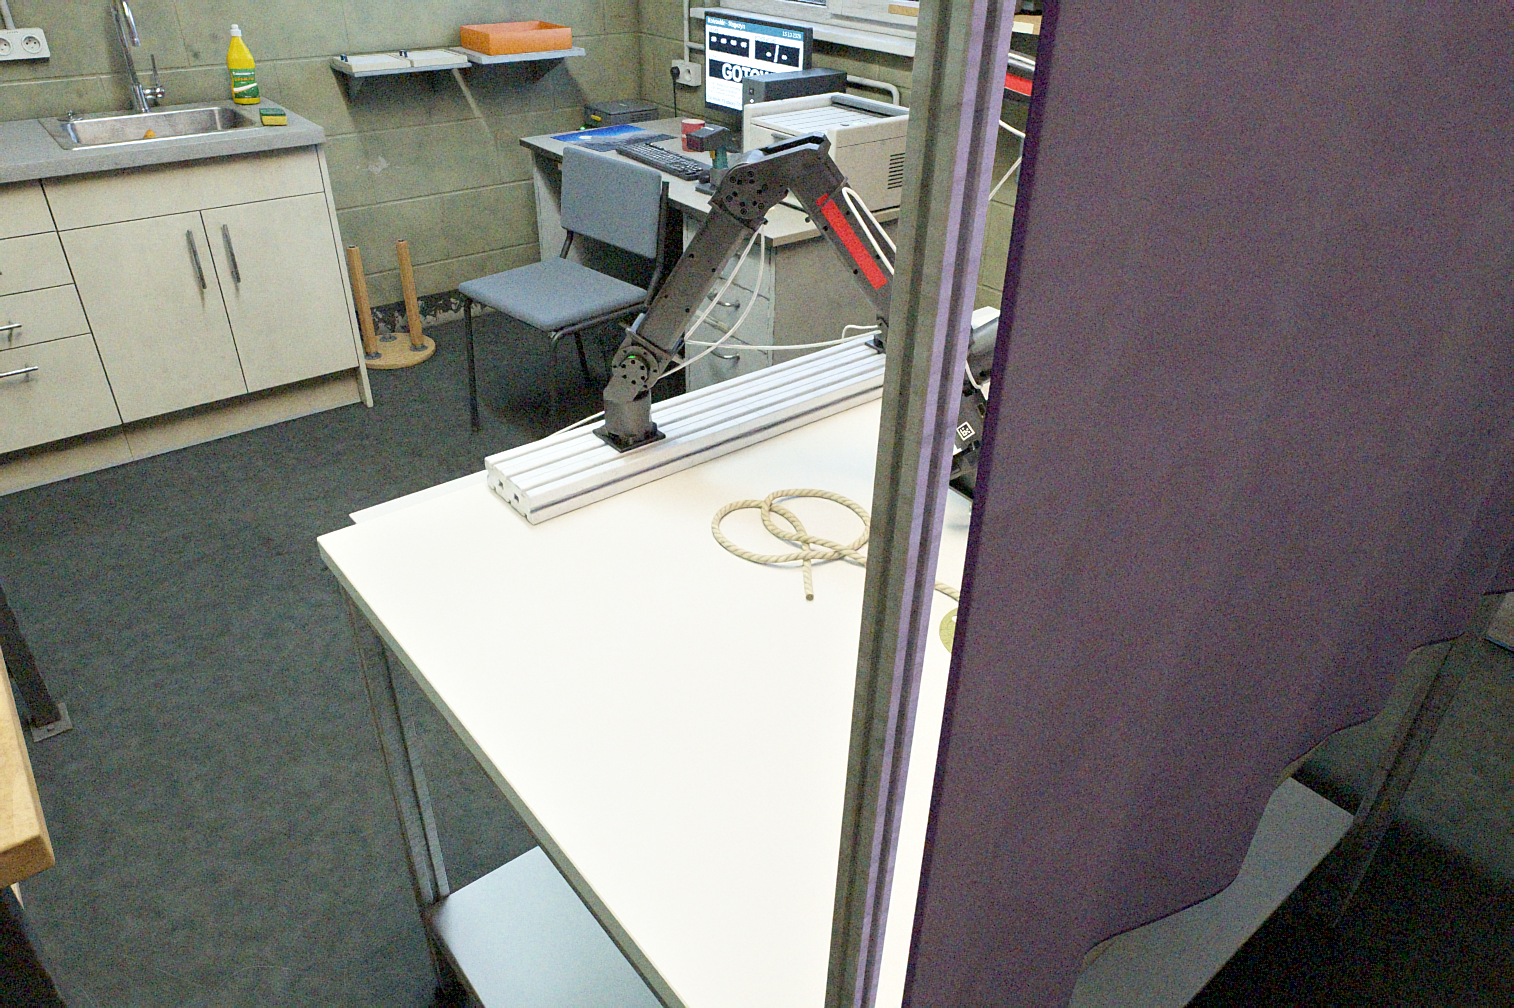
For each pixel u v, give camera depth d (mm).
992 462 326
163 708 2169
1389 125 454
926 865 424
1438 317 550
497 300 2912
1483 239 537
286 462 3074
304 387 3298
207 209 2848
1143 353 386
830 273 2849
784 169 1088
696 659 1020
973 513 335
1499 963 1713
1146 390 400
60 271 2688
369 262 3746
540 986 1397
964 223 314
